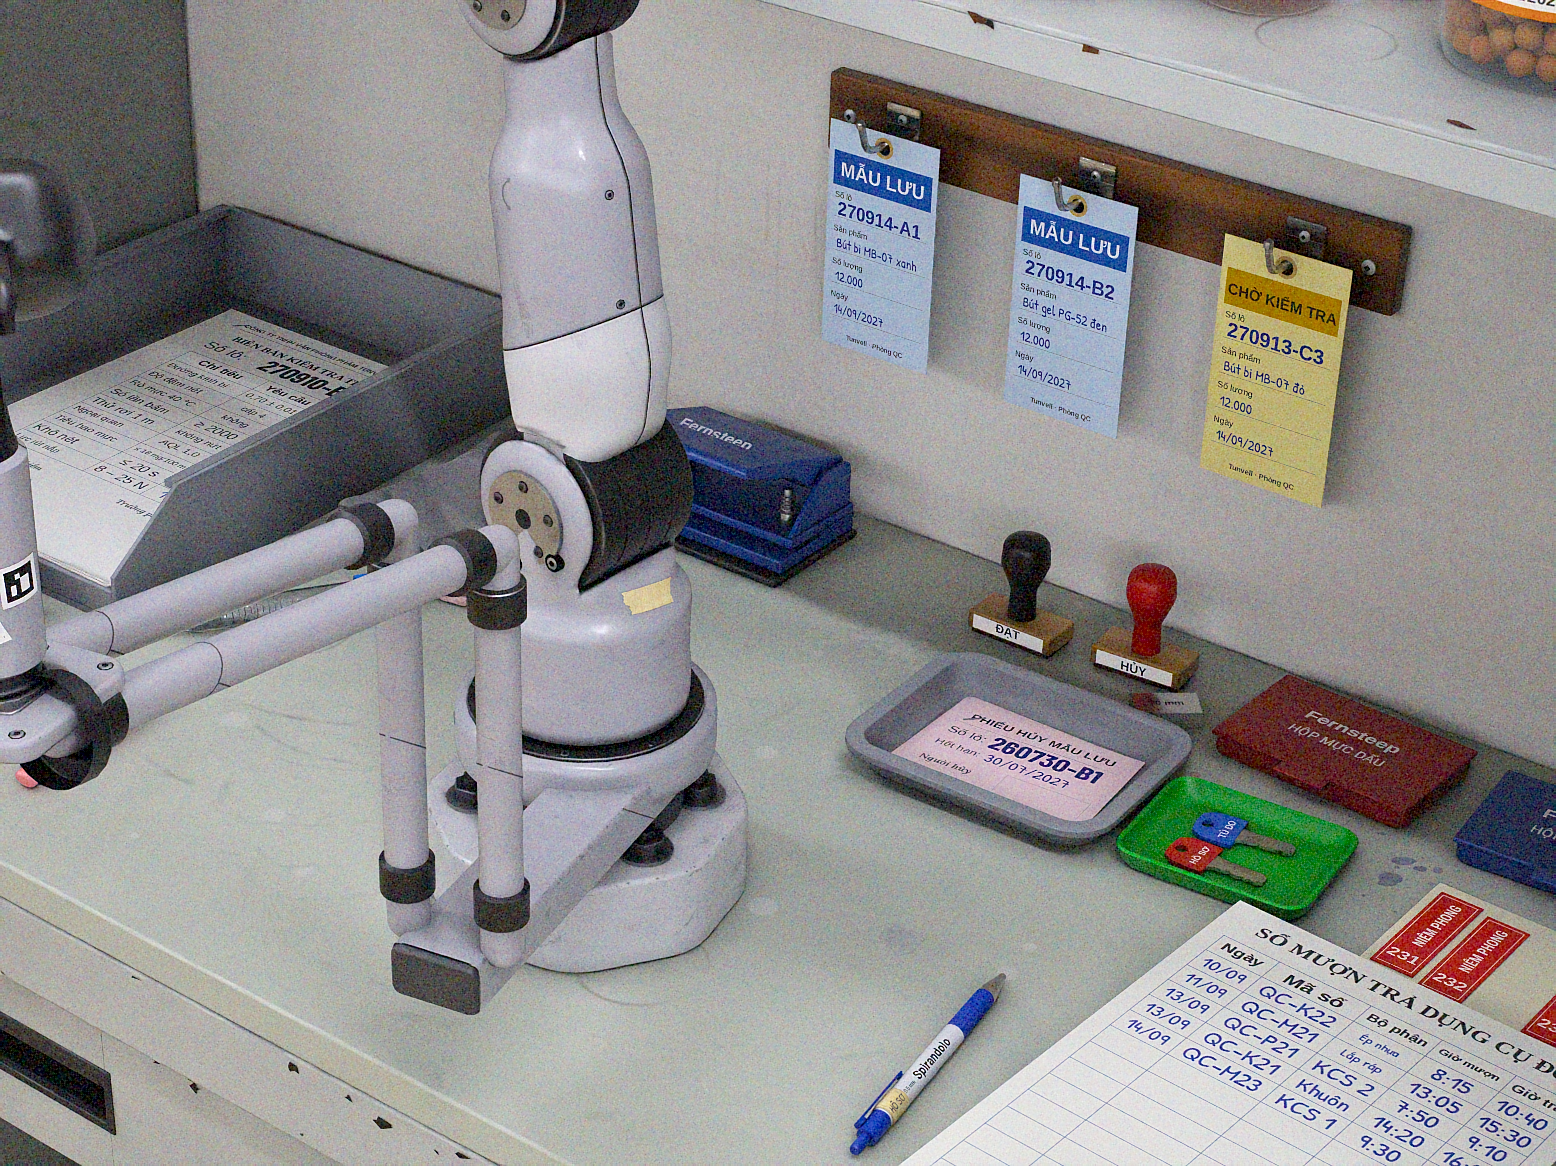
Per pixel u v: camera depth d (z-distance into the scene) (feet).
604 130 4.141
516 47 4.068
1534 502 4.990
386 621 3.917
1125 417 5.416
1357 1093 4.321
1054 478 5.564
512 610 3.836
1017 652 5.423
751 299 5.836
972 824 4.948
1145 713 5.134
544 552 4.352
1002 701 5.244
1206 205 5.085
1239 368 5.095
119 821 4.879
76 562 5.555
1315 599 5.322
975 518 5.712
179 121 6.549
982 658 5.273
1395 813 4.954
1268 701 5.214
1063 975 4.604
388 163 6.287
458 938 4.143
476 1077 4.352
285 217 6.539
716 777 4.764
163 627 3.490
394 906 4.137
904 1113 4.313
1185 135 5.119
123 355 6.324
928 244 5.386
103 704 3.210
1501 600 5.098
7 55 6.105
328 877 4.764
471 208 6.193
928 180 5.332
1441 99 3.772
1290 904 4.765
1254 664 5.412
